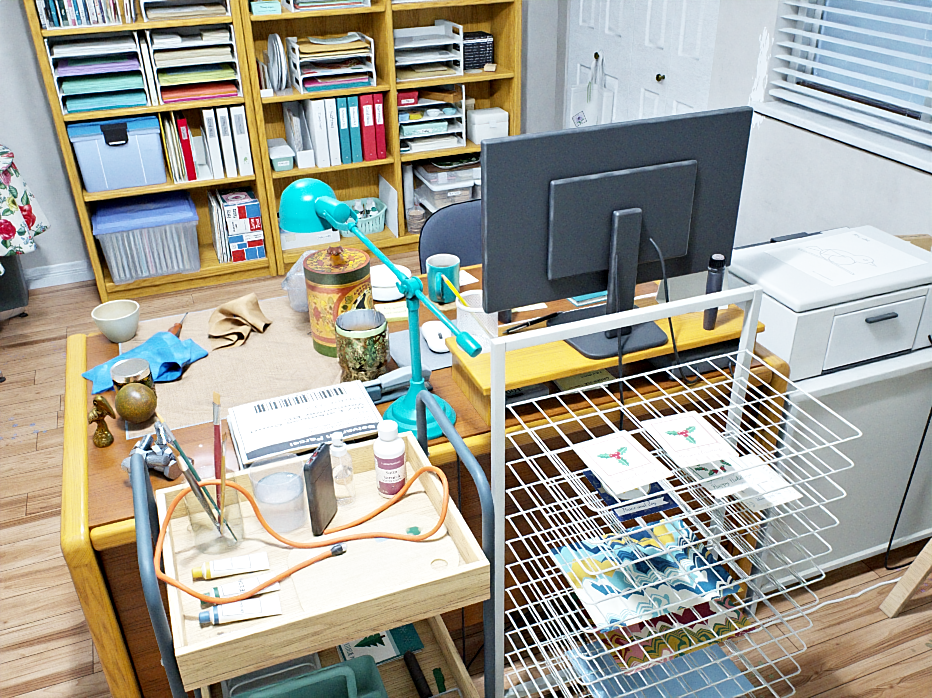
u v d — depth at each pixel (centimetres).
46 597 225.6
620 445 136.7
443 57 389.6
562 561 158.1
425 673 149.3
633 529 165.3
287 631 110.1
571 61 426.0
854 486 207.5
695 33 330.9
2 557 239.2
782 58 289.6
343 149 386.6
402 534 129.9
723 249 170.8
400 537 129.6
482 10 409.7
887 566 229.5
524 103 442.6
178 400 170.0
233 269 392.1
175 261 377.7
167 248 393.3
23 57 351.8
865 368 191.0
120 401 156.8
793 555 211.7
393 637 155.5
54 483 267.9
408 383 168.8
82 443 158.0
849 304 181.0
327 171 387.9
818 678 198.6
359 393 158.1
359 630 114.7
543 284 158.7
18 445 286.1
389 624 116.3
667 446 136.2
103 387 173.5
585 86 406.5
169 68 365.7
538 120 450.0
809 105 282.4
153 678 160.2
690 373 173.1
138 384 159.1
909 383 196.6
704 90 332.4
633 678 165.3
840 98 274.2
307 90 369.8
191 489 122.1
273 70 378.0
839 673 199.7
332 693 143.6
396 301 207.1
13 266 367.2
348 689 134.2
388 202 419.4
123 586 148.2
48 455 280.8
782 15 286.5
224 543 127.7
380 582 122.3
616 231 155.4
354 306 178.6
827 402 188.9
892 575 226.6
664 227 161.1
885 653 204.5
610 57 391.4
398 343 188.0
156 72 361.8
